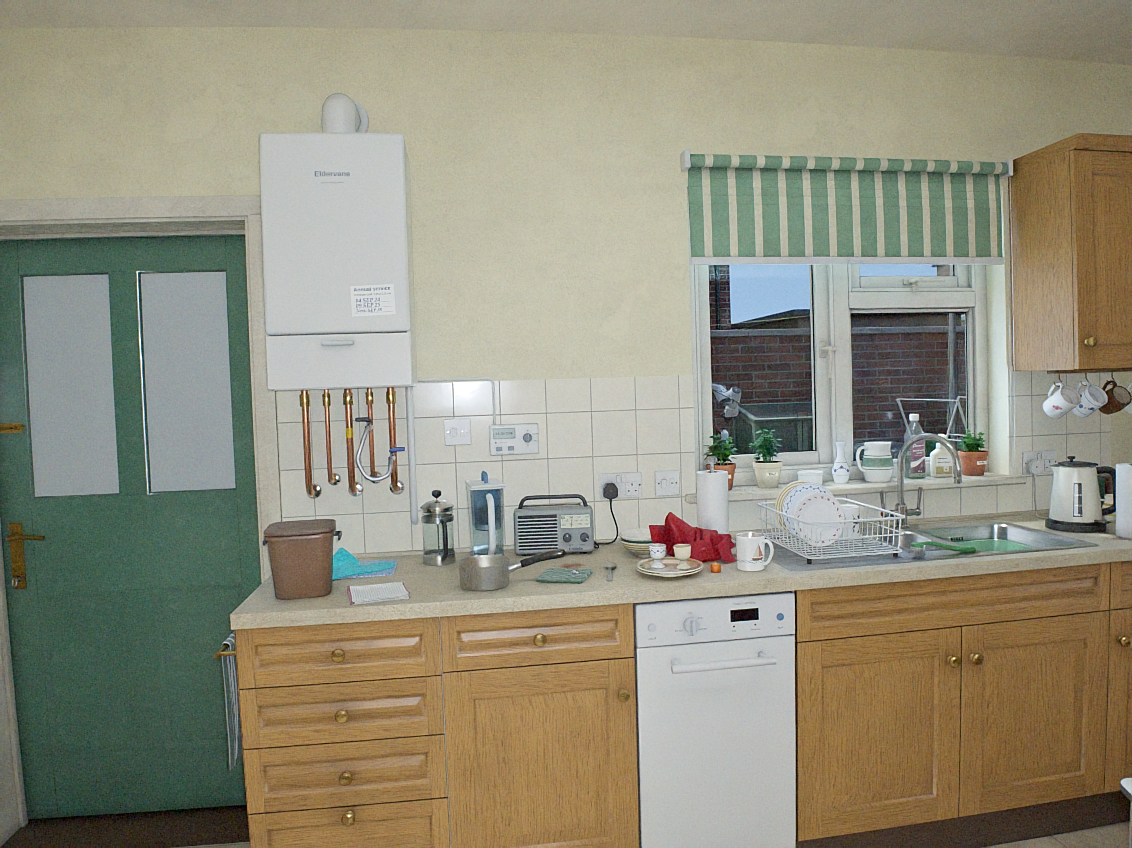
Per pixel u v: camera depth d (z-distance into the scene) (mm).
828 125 2640
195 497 2558
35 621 2496
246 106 2368
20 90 2269
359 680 1909
